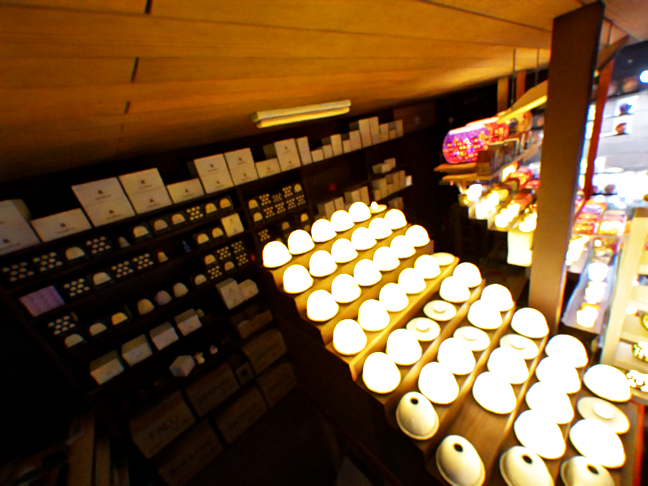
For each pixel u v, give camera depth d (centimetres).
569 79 79.9
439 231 454.6
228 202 186.5
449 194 422.7
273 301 111.6
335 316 90.5
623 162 271.2
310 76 75.4
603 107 206.5
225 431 212.7
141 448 171.8
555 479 74.2
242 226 209.6
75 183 150.1
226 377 204.3
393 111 322.9
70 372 142.8
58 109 53.0
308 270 109.9
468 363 84.5
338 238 118.6
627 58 243.7
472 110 352.3
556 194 93.2
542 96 107.3
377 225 122.9
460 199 183.6
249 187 218.3
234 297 199.8
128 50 37.2
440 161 405.3
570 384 86.2
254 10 35.0
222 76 57.4
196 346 209.1
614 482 71.5
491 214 178.8
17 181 135.9
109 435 172.4
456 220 192.3
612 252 163.3
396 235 128.0
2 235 120.5
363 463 168.1
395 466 85.7
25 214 129.2
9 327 141.6
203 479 197.7
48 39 30.5
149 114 73.5
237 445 215.6
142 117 74.8
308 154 224.6
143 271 158.9
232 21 36.4
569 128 84.1
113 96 53.3
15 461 146.5
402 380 79.6
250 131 179.5
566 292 185.2
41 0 24.7
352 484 143.8
